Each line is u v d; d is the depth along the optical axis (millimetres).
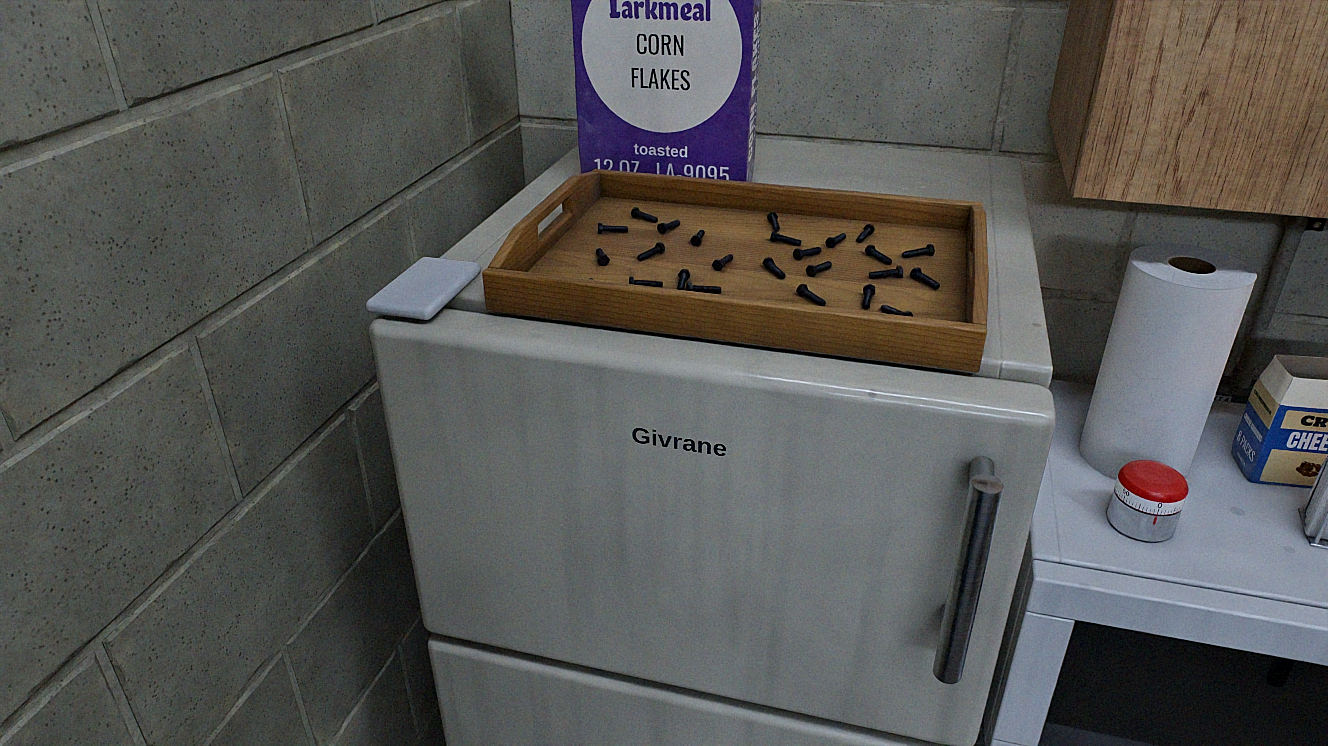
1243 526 928
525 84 1306
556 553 851
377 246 1028
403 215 1077
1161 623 855
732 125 990
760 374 706
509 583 888
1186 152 826
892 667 808
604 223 936
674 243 890
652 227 926
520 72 1299
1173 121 816
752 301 720
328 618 1032
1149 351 917
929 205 913
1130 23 789
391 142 1026
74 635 699
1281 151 805
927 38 1136
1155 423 944
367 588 1104
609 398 748
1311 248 1135
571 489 808
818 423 706
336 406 991
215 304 797
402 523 1165
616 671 910
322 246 937
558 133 1328
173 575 795
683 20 947
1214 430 1074
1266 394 963
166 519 774
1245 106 796
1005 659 970
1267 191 824
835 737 873
